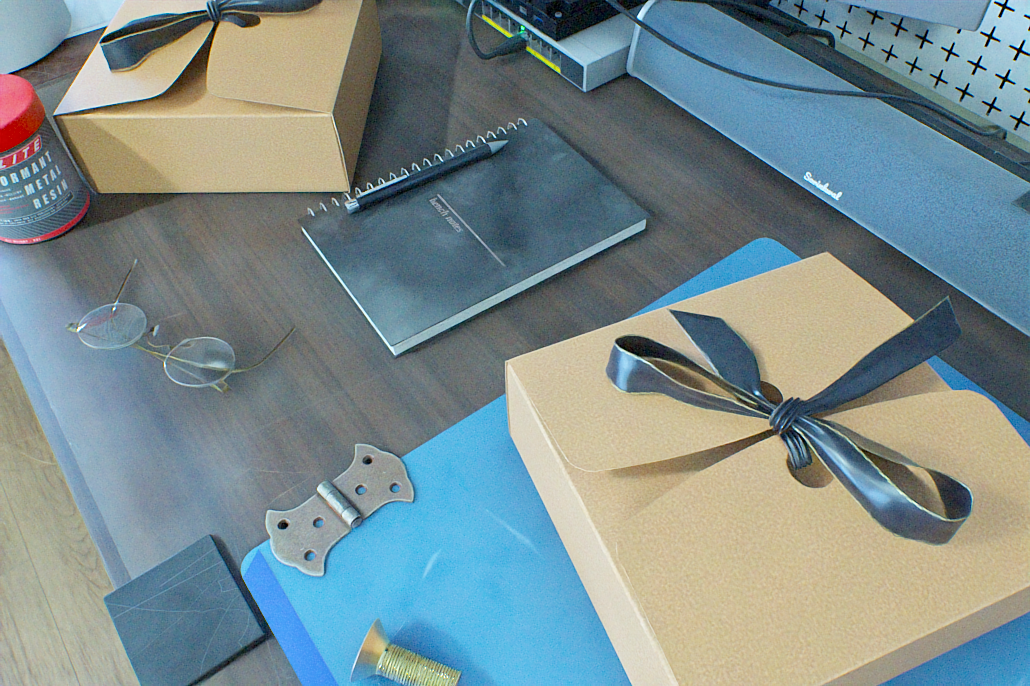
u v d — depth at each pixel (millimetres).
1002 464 371
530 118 683
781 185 621
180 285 573
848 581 342
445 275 552
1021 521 358
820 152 580
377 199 595
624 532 349
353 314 551
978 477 368
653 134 665
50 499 1834
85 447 490
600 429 386
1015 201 502
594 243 568
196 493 469
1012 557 350
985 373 506
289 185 624
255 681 402
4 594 1697
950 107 733
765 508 357
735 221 598
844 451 354
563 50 697
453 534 446
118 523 458
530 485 464
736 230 592
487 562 435
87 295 569
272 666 406
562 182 609
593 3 699
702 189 621
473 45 707
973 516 359
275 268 580
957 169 523
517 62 735
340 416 499
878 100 573
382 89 715
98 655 1612
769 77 598
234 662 408
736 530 351
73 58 769
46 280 579
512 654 405
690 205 610
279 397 509
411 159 653
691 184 625
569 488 385
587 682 395
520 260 559
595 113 684
